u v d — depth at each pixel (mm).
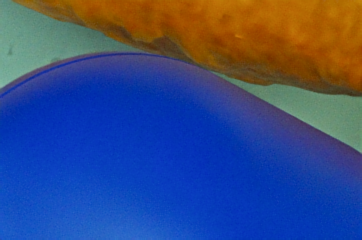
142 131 102
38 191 99
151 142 102
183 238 99
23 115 105
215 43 192
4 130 104
